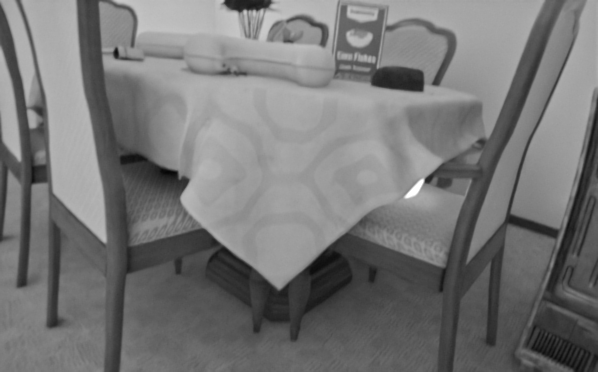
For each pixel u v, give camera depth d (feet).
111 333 2.608
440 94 4.228
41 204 6.062
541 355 3.507
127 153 4.625
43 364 3.032
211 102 2.398
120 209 2.435
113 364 2.661
